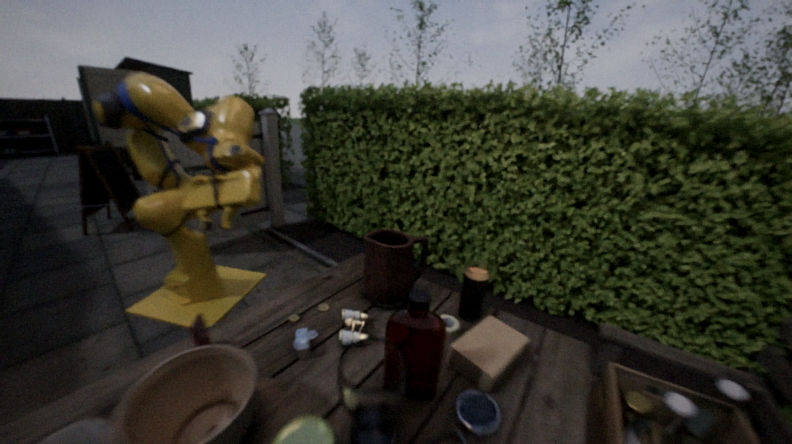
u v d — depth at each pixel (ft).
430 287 2.478
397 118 6.857
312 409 1.291
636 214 4.324
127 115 2.129
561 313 5.686
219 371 1.234
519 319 2.101
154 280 5.690
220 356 1.218
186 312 2.541
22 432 0.928
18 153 19.983
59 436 0.763
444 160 6.179
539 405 1.384
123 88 1.987
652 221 4.289
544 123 4.934
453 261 6.595
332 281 2.443
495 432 1.237
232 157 1.718
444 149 6.221
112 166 7.800
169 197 2.320
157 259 6.546
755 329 3.628
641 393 2.082
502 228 5.945
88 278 5.405
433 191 6.800
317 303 2.137
